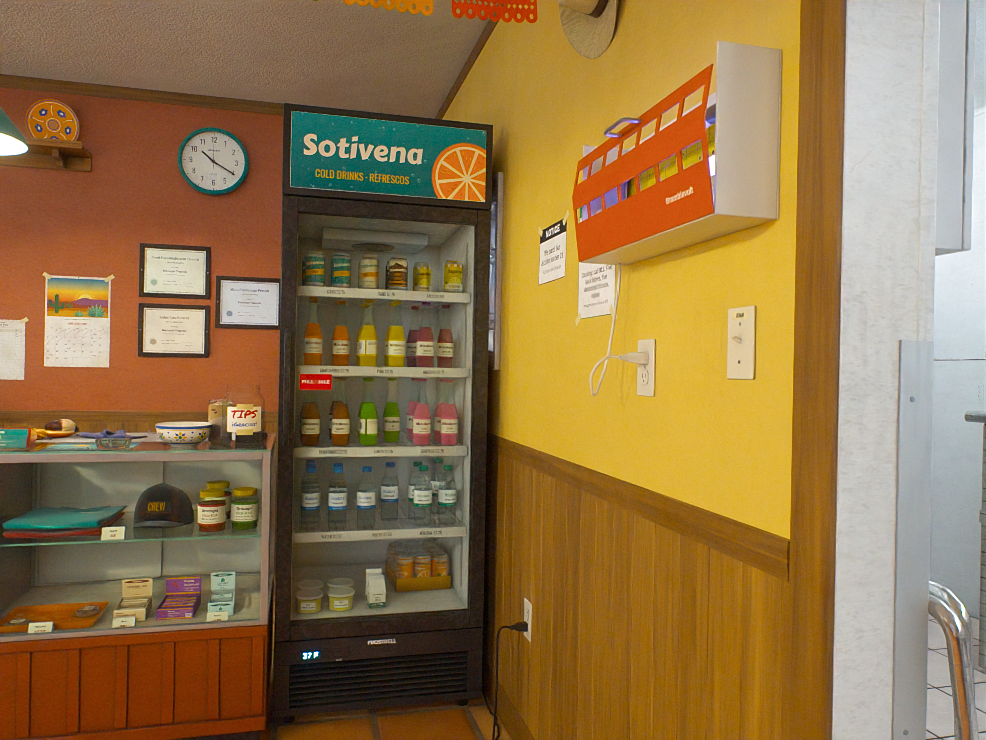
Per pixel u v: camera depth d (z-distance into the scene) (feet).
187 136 11.480
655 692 4.556
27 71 10.820
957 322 11.909
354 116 7.606
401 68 10.458
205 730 6.841
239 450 6.925
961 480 11.780
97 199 11.287
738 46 3.406
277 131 11.948
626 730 4.943
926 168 3.155
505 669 7.793
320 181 7.513
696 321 4.181
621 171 4.225
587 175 4.758
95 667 6.639
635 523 4.867
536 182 7.087
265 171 11.905
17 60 10.430
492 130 7.980
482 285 7.961
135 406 11.441
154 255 11.468
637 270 4.926
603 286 5.466
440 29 9.231
